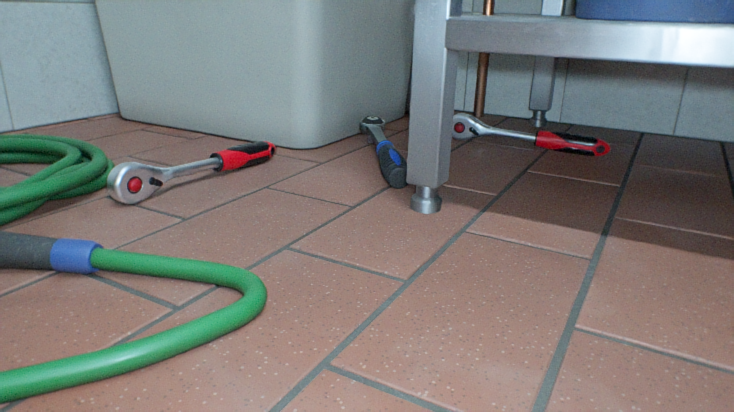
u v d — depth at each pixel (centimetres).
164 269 41.8
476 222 55.9
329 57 78.7
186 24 83.3
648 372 33.3
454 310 39.6
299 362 33.4
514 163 77.9
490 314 39.2
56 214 55.1
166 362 33.1
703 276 45.7
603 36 44.6
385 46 92.9
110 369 30.8
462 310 39.6
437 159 55.2
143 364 31.8
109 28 92.2
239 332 36.3
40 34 89.8
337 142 87.0
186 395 30.3
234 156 69.1
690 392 31.7
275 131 82.0
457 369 33.1
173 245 48.9
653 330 37.7
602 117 103.0
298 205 59.5
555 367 33.9
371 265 46.0
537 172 74.2
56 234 50.4
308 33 74.5
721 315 39.8
